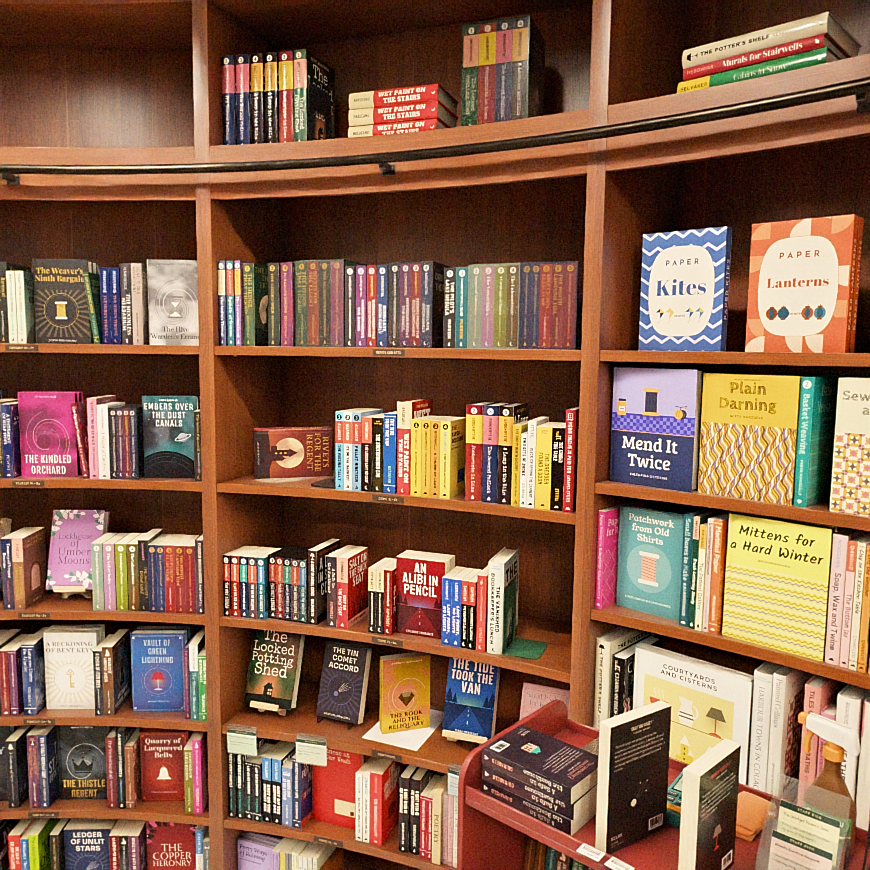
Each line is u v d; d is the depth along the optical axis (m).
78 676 2.282
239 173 2.018
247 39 2.157
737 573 1.595
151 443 2.190
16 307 2.125
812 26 1.425
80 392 2.239
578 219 2.046
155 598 2.205
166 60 2.333
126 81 2.335
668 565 1.711
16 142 2.342
